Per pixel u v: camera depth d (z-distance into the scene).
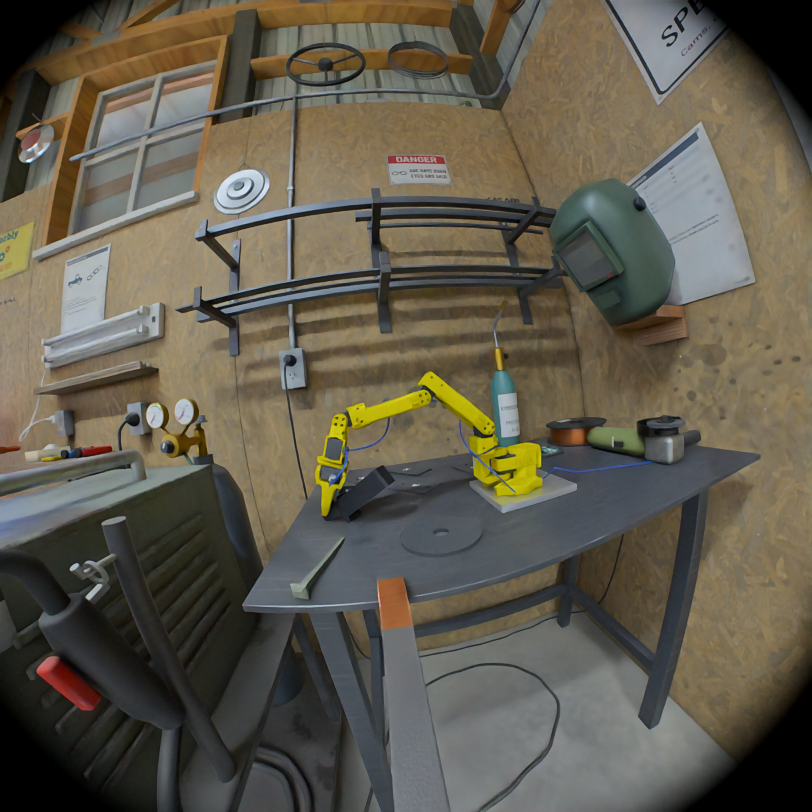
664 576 0.519
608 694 0.498
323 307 0.836
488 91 0.936
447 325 0.868
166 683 0.152
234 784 0.154
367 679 0.739
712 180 0.312
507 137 0.899
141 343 0.775
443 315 0.867
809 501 0.239
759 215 0.261
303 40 0.949
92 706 0.091
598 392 0.826
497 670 0.703
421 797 0.067
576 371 0.911
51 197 0.706
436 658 0.814
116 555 0.152
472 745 0.464
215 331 0.804
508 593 0.892
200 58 0.830
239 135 0.797
